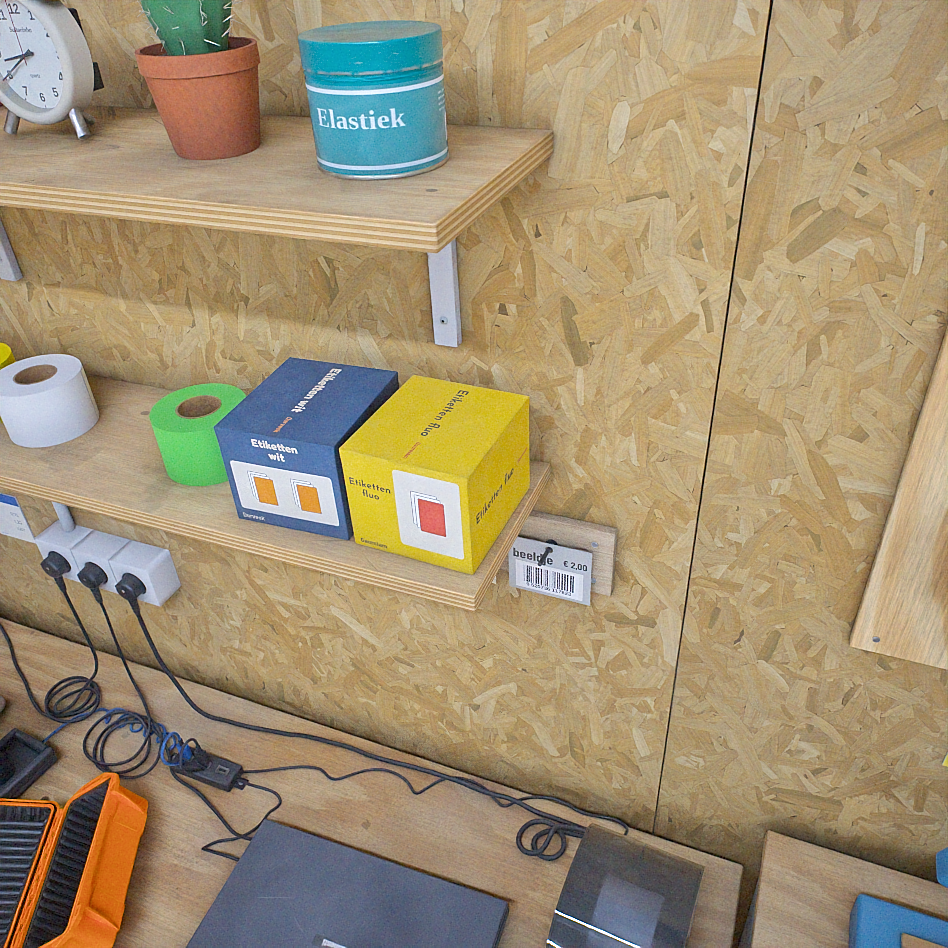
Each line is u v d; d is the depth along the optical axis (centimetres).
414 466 63.9
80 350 98.5
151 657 134.7
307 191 52.6
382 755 116.1
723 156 59.5
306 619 111.9
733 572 80.0
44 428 85.9
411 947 92.1
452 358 78.5
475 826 106.8
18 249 92.8
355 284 78.0
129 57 73.5
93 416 90.0
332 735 119.2
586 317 70.8
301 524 73.2
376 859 100.6
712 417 72.9
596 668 95.2
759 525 75.9
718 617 83.9
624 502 80.3
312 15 65.1
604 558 83.7
